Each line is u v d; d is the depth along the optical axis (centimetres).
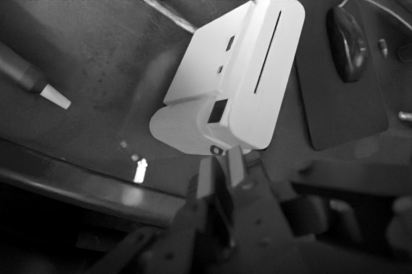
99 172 27.3
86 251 29.9
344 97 48.0
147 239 9.8
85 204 25.5
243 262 6.7
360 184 8.6
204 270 7.8
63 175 25.0
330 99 46.1
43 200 83.2
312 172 10.2
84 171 26.1
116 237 52.7
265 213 8.2
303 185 9.9
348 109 47.6
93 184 26.1
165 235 10.6
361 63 48.2
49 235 43.3
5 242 28.0
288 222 10.2
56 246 28.8
